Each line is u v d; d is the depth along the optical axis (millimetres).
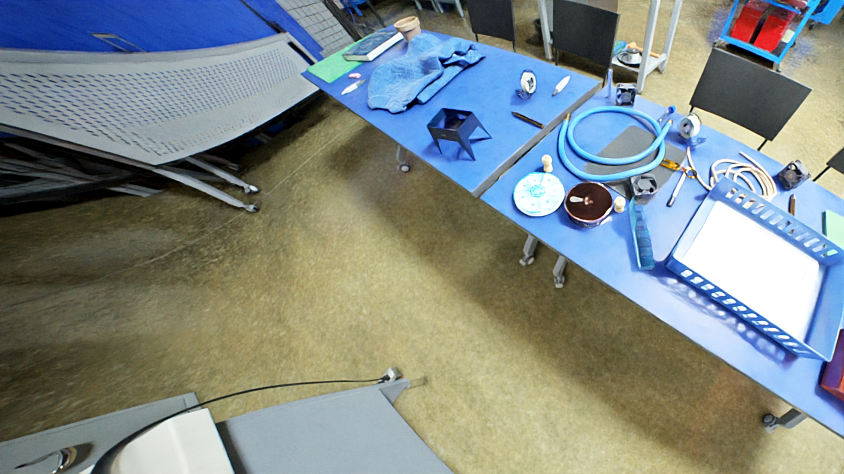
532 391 990
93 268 1205
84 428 784
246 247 1269
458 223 1334
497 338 1080
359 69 799
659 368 1030
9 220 1345
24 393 956
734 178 527
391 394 811
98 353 1010
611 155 558
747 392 980
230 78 1194
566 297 1162
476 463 866
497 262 1236
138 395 929
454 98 669
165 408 862
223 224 1349
